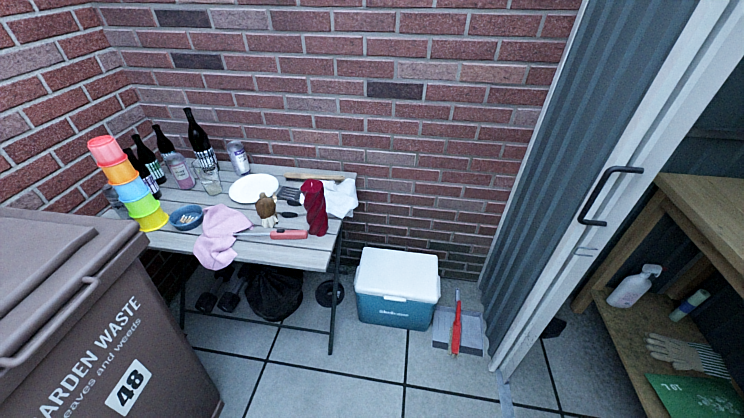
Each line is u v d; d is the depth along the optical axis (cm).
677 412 103.1
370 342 150.2
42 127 102.5
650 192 122.1
